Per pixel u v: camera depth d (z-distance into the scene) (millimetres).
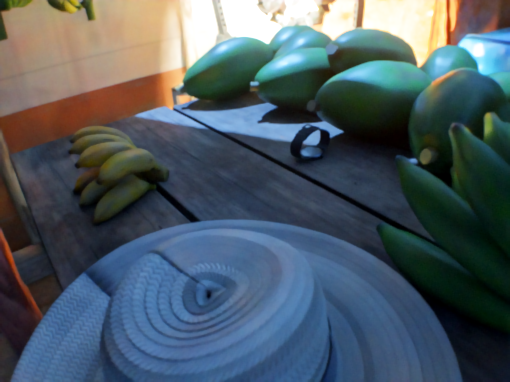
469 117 501
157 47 2107
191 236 324
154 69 2145
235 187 597
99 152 524
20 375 325
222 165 661
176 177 639
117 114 2119
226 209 549
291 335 244
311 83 784
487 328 345
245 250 316
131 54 2043
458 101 512
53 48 1815
